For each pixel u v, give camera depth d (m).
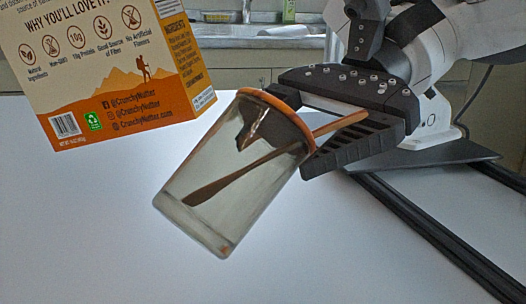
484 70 2.176
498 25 0.397
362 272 0.480
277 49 1.796
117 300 0.419
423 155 0.742
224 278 0.458
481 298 0.451
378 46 0.400
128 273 0.457
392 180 0.707
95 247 0.495
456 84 2.126
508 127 2.359
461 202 0.648
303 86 0.419
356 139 0.346
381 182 0.649
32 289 0.427
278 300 0.431
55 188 0.619
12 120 0.872
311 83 0.411
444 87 2.090
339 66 0.423
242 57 1.760
